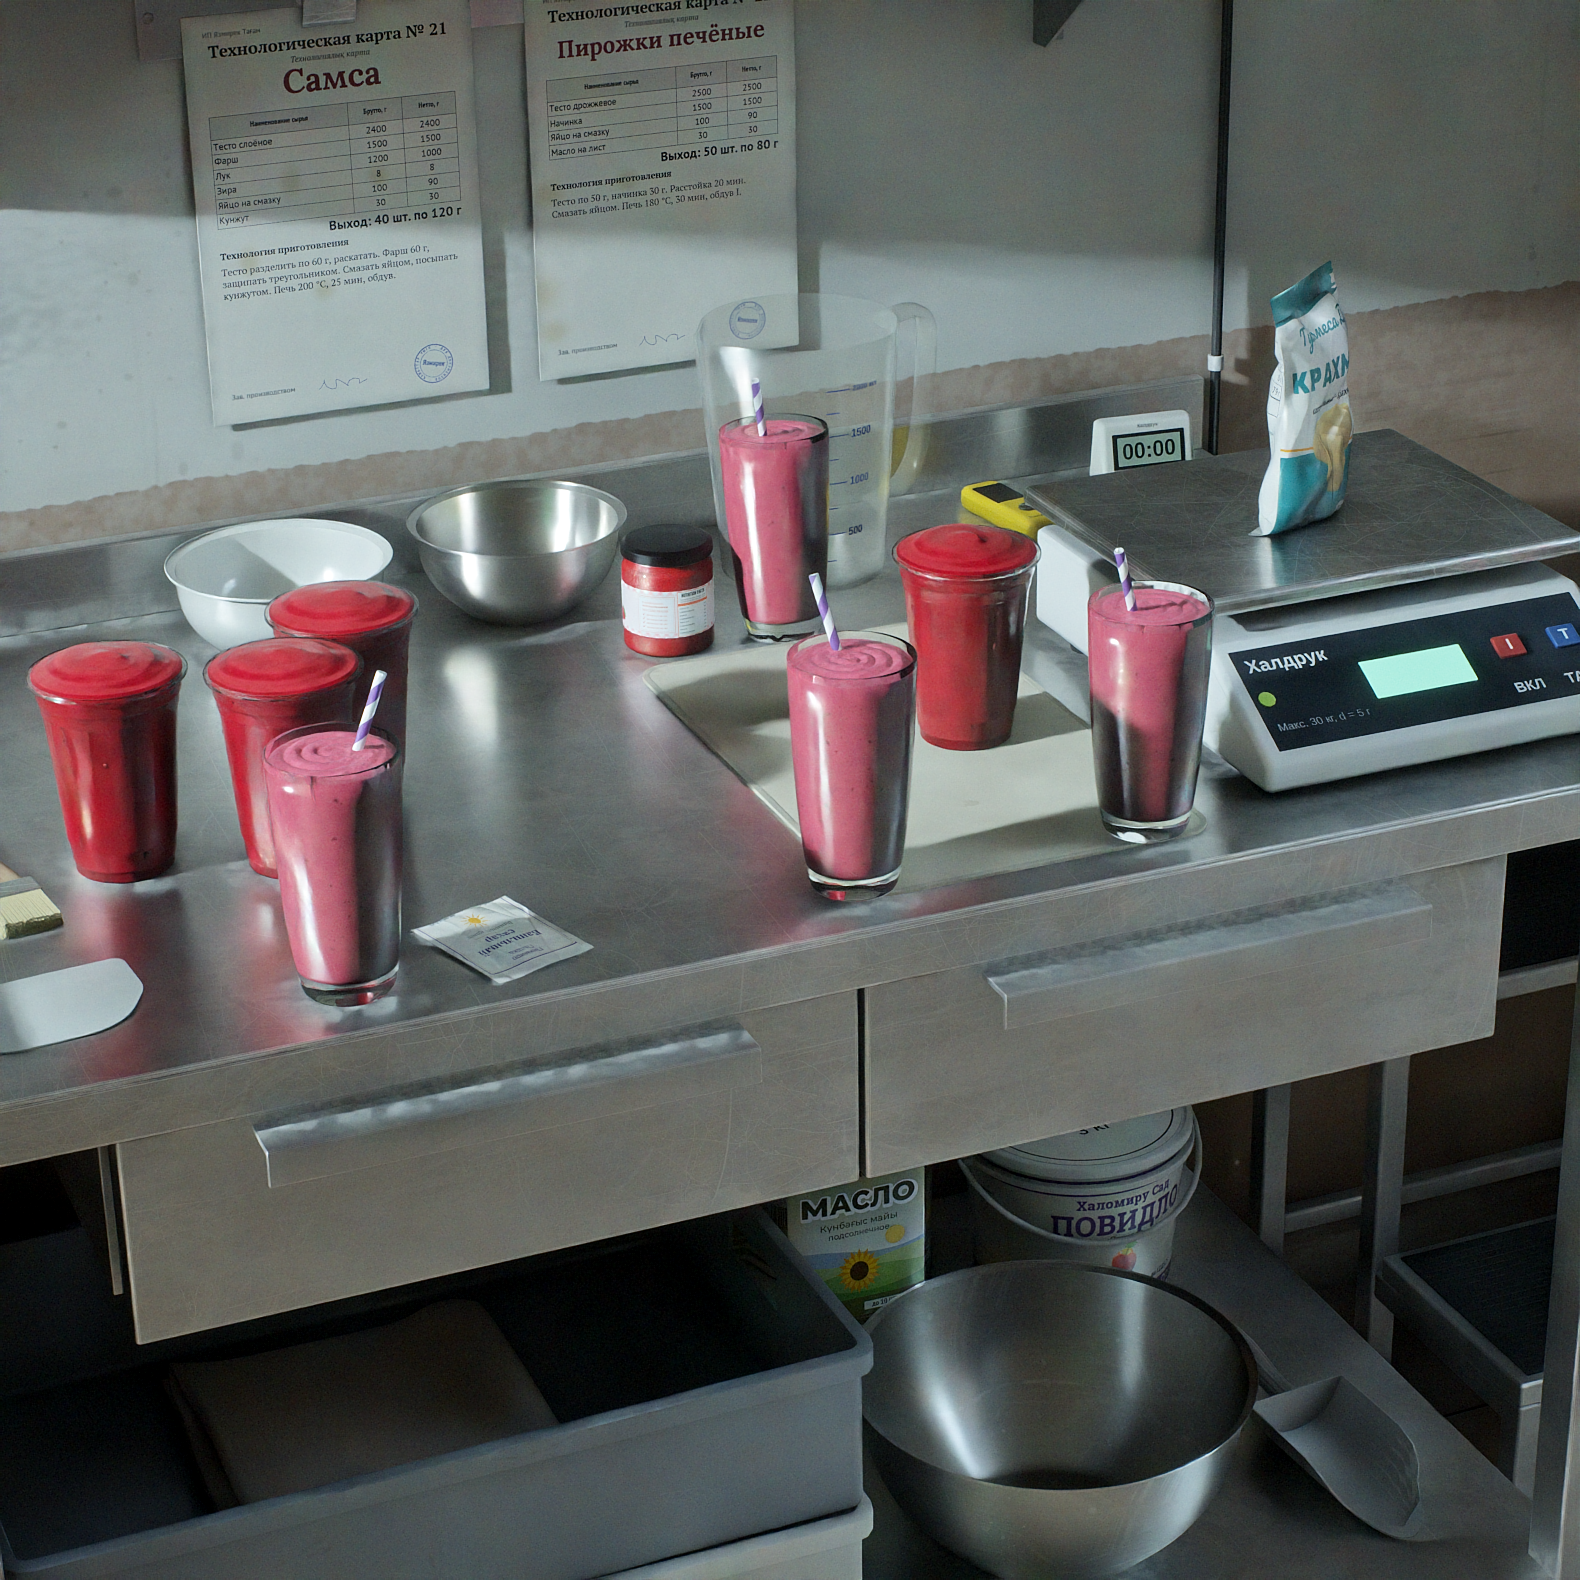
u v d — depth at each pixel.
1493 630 2.382
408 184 2.606
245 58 2.524
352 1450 2.548
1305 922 2.268
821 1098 2.203
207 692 2.504
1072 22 2.768
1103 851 2.245
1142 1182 2.893
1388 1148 2.955
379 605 2.274
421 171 2.606
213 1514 2.287
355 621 2.258
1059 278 2.848
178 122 2.528
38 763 2.398
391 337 2.645
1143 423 2.804
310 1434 2.566
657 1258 2.792
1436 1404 3.182
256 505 2.659
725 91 2.673
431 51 2.575
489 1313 2.724
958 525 2.379
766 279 2.745
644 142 2.664
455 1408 2.592
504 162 2.632
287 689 2.163
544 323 2.688
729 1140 2.188
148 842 2.219
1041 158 2.802
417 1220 2.123
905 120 2.744
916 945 2.175
